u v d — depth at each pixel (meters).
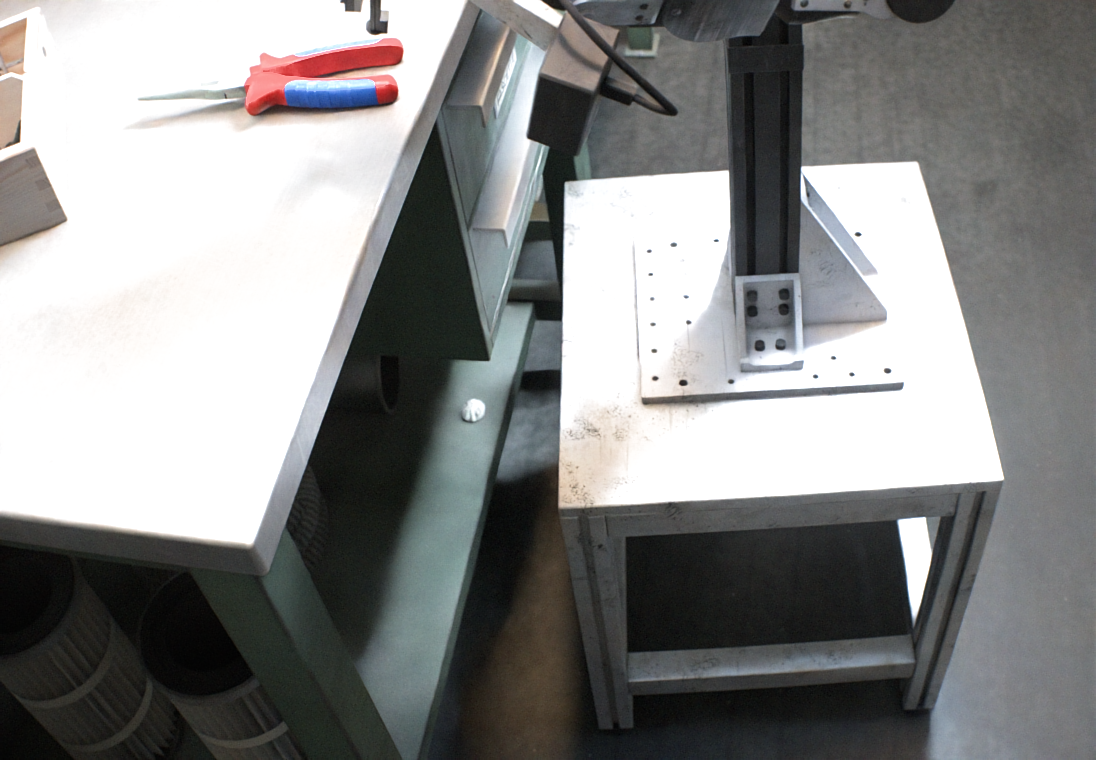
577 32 0.642
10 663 1.072
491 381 1.611
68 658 1.114
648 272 1.270
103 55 0.955
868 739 1.405
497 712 1.500
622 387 1.188
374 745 0.881
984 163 2.037
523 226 1.282
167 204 0.805
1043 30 2.286
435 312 1.142
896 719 1.416
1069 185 1.978
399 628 1.387
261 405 0.674
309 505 1.423
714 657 1.357
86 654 1.148
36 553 1.143
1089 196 1.954
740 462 1.112
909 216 1.292
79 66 0.951
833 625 1.514
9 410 0.700
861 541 1.588
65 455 0.669
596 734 1.463
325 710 0.796
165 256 0.770
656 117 2.221
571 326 1.249
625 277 1.284
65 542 0.654
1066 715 1.376
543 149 1.357
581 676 1.518
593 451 1.143
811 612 1.531
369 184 0.787
